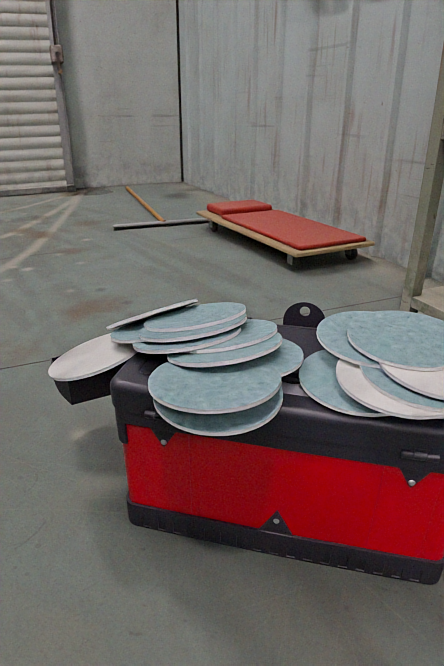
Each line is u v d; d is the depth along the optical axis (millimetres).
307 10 2102
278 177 2633
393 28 1656
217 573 608
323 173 2231
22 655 505
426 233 1138
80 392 672
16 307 1461
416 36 1568
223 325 582
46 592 579
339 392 528
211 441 575
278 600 572
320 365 582
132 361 620
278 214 2247
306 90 2197
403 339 551
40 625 539
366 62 1821
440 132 1031
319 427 518
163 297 1535
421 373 493
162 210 2925
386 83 1745
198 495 623
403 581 592
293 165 2465
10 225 2573
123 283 1663
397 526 559
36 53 3269
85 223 2592
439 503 529
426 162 1085
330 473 550
